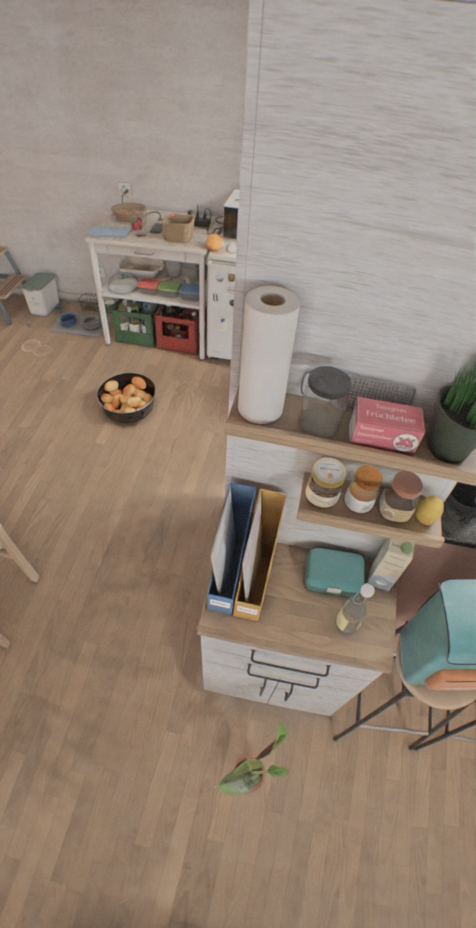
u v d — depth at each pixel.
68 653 2.120
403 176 0.636
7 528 2.513
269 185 0.694
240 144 2.683
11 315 3.750
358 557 1.410
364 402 0.913
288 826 1.709
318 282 0.811
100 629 2.204
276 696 1.799
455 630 1.104
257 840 1.672
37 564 2.393
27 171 3.050
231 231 2.845
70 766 1.810
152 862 1.603
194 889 1.551
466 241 0.686
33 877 1.538
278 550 1.495
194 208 3.084
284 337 0.804
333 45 0.526
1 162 3.020
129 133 2.742
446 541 1.320
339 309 0.843
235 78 2.384
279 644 1.309
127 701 2.003
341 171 0.653
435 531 1.121
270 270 0.813
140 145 2.794
